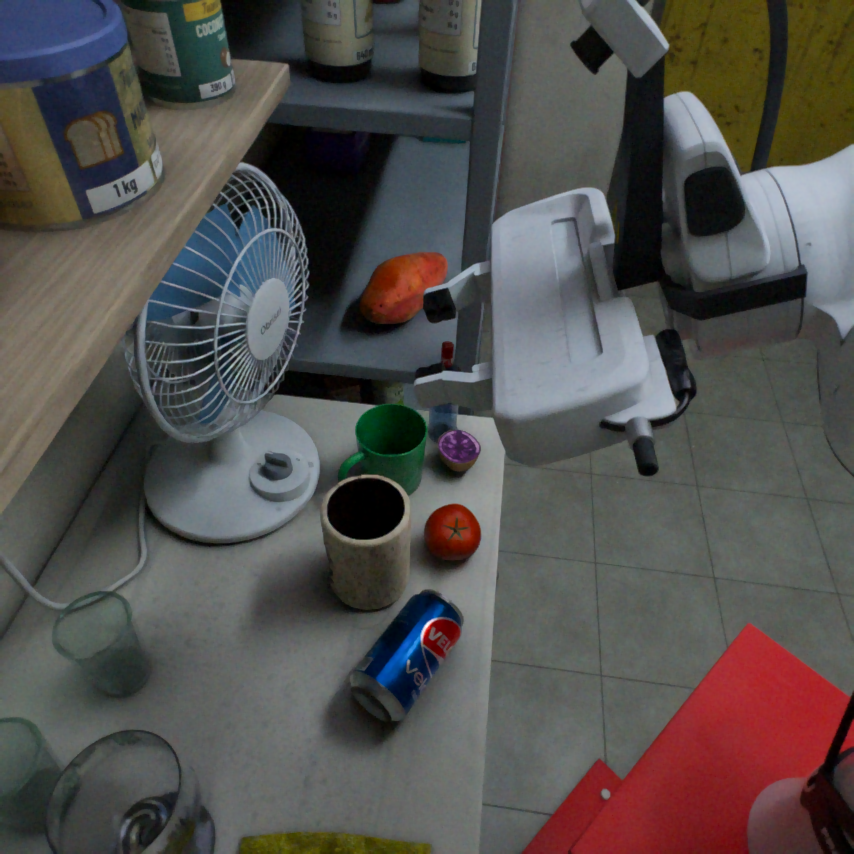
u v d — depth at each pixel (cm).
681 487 197.4
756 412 219.2
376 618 74.1
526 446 32.2
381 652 65.0
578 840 65.8
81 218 43.9
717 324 33.7
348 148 128.8
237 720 66.5
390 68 77.1
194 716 66.7
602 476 199.3
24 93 38.3
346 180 130.9
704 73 231.4
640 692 156.6
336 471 87.7
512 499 192.6
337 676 69.6
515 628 166.1
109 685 68.5
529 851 133.8
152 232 44.1
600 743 148.8
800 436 212.6
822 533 188.2
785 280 31.7
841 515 192.5
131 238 43.6
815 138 242.2
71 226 43.9
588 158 247.9
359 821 61.0
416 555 79.6
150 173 46.4
